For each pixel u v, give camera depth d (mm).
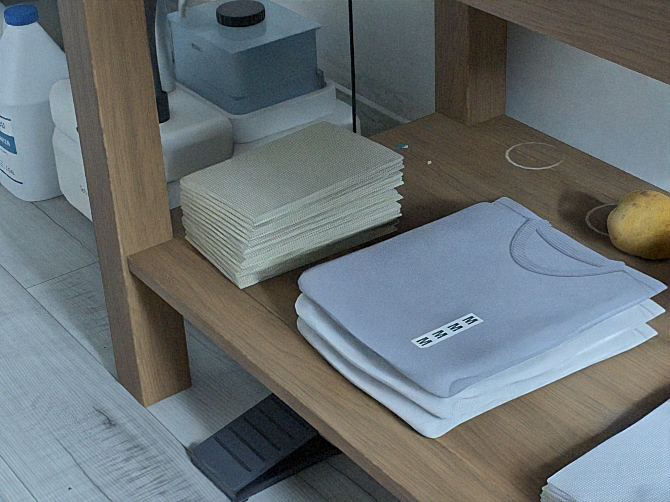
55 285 1887
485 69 1747
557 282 1327
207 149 1785
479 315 1279
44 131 2056
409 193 1616
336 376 1299
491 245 1391
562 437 1203
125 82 1426
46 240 1999
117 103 1431
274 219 1407
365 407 1255
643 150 1652
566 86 1729
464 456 1187
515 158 1683
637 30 745
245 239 1408
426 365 1196
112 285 1572
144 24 1412
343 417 1243
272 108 1871
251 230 1398
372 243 1517
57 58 2050
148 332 1584
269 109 1869
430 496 1143
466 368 1189
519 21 825
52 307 1837
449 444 1202
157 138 1480
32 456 1559
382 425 1230
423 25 1939
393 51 2024
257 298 1428
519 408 1243
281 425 1518
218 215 1440
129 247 1517
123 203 1488
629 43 753
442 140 1737
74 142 1903
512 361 1218
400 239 1398
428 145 1726
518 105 1822
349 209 1478
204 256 1509
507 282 1330
